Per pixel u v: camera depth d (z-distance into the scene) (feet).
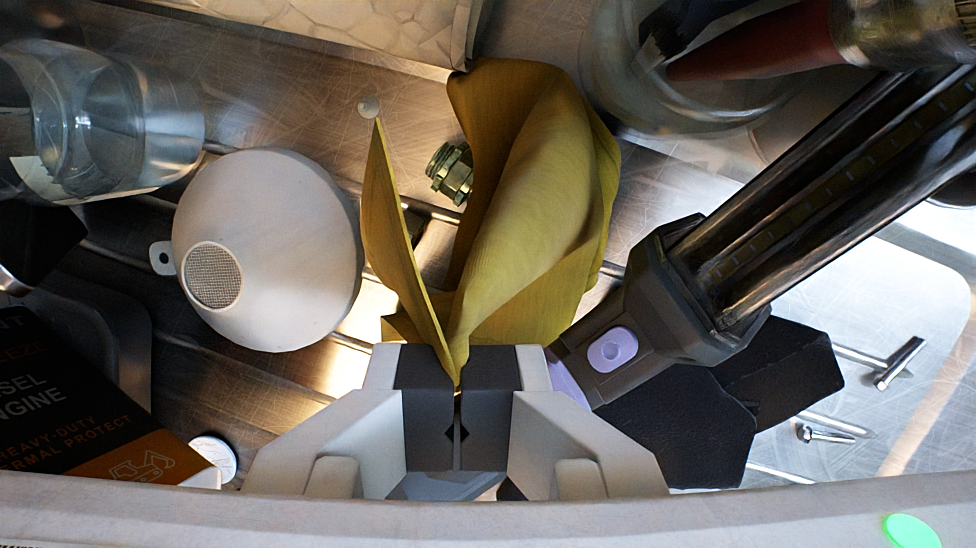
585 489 0.198
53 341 0.885
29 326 0.895
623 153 0.861
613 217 0.894
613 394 0.596
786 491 0.164
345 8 0.667
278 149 0.915
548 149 0.526
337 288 0.930
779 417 0.938
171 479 0.716
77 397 0.785
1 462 0.618
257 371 1.065
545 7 0.788
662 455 0.964
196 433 1.146
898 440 0.941
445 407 0.272
